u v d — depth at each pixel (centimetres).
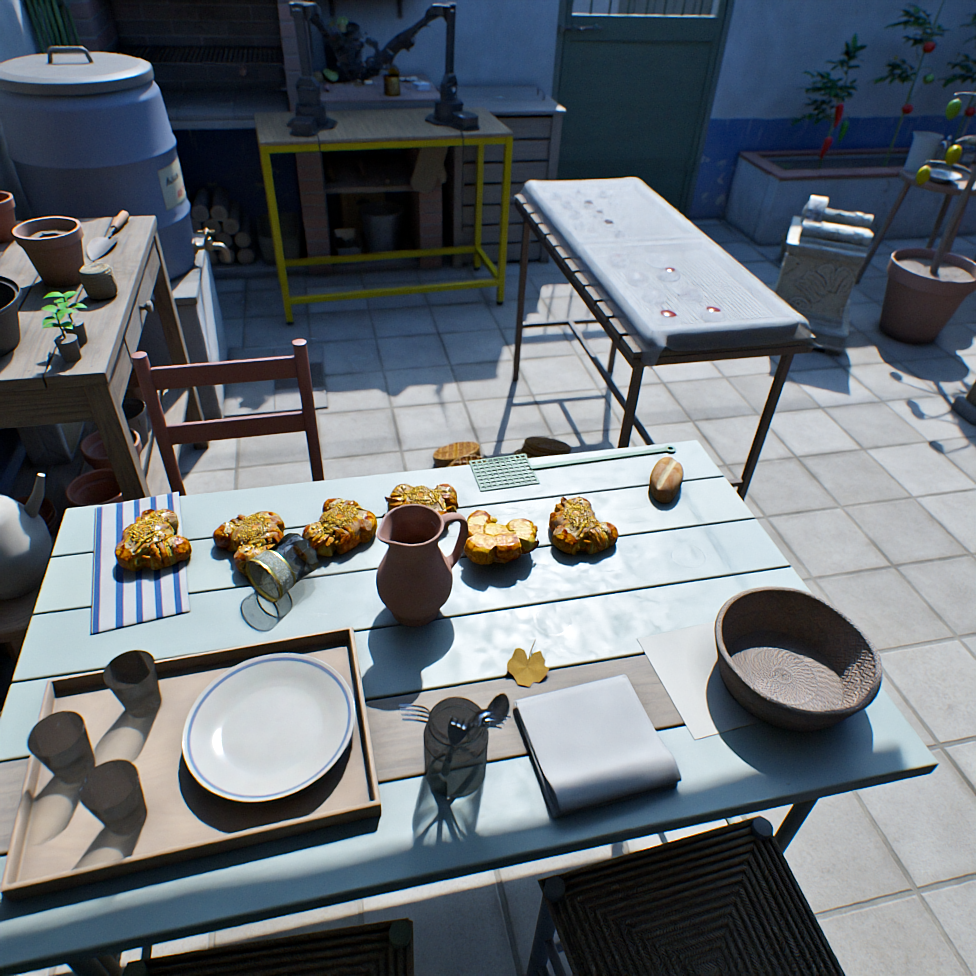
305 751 100.1
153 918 85.7
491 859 92.4
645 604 126.1
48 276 182.6
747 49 426.6
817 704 111.1
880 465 284.5
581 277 219.8
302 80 310.1
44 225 185.4
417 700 109.7
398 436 286.6
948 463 287.3
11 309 156.8
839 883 163.5
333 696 105.9
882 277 425.6
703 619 124.0
